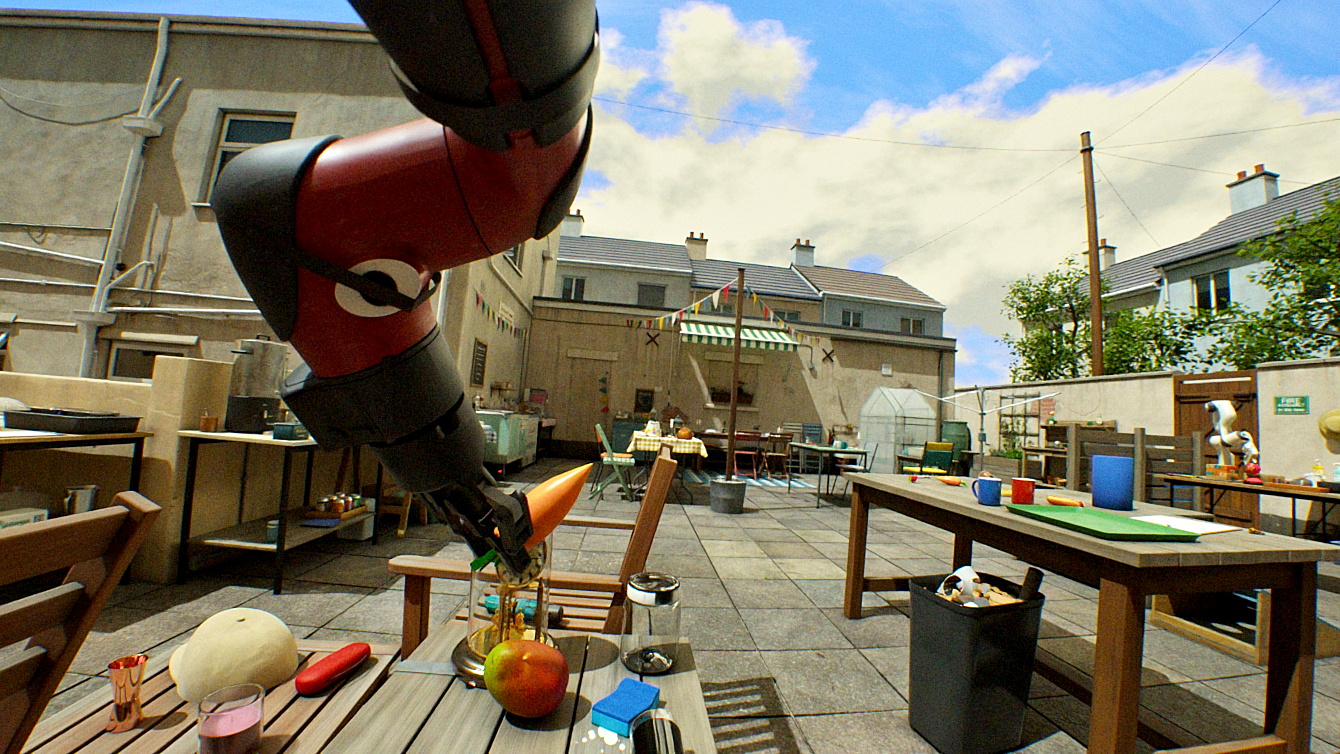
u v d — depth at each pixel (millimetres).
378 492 2913
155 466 1973
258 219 207
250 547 2008
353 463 3336
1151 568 1017
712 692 1626
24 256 5090
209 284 5369
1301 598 1056
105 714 626
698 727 657
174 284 5311
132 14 5304
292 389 263
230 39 5610
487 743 581
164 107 5446
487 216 243
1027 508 1459
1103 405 6656
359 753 530
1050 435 7544
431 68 135
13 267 5064
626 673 794
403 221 231
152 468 1971
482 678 701
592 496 5215
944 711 1309
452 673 731
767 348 9056
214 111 5524
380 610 1998
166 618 1647
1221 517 4957
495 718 634
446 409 305
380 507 3118
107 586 411
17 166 5150
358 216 222
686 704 714
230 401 2129
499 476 6230
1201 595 2347
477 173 229
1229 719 1442
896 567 3300
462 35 121
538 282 9689
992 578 1584
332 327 242
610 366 9468
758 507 5454
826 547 3800
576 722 646
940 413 10144
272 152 213
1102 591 1045
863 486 2382
